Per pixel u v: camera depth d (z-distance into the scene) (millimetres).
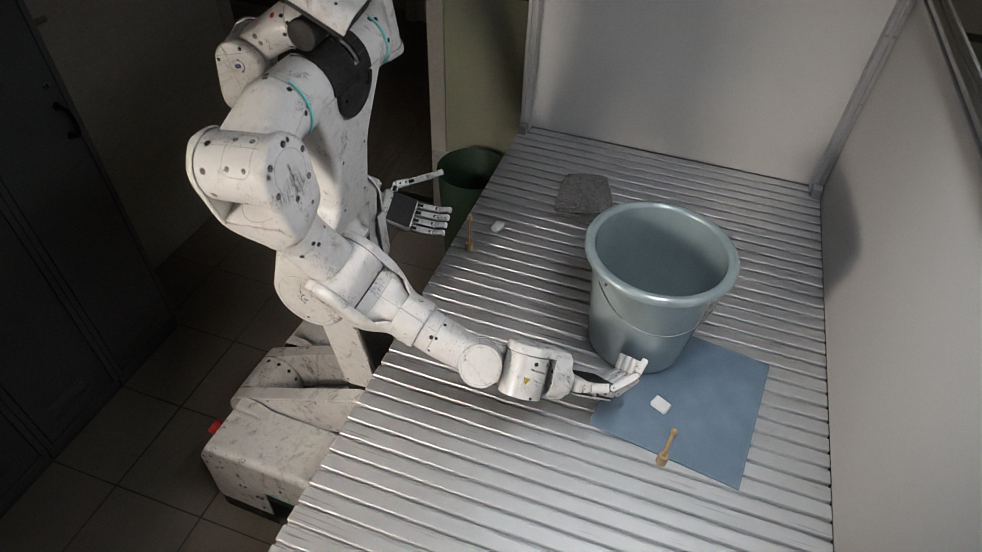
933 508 807
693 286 1321
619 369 1235
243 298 2493
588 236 1203
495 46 2273
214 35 2566
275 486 1619
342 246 1040
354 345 1416
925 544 804
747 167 1836
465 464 1158
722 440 1207
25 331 1759
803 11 1518
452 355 1094
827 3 1490
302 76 909
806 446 1215
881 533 922
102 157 2199
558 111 1918
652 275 1389
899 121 1305
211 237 2739
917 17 1366
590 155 1880
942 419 842
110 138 2211
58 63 1957
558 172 1813
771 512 1111
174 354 2289
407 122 3446
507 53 2276
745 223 1678
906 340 1008
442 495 1114
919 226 1074
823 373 1331
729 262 1171
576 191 1696
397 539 1066
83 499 1898
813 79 1614
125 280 2062
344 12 871
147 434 2058
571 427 1220
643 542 1066
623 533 1088
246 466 1600
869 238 1296
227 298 2490
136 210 2405
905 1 1411
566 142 1925
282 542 1051
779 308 1467
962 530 737
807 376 1336
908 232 1112
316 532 1070
